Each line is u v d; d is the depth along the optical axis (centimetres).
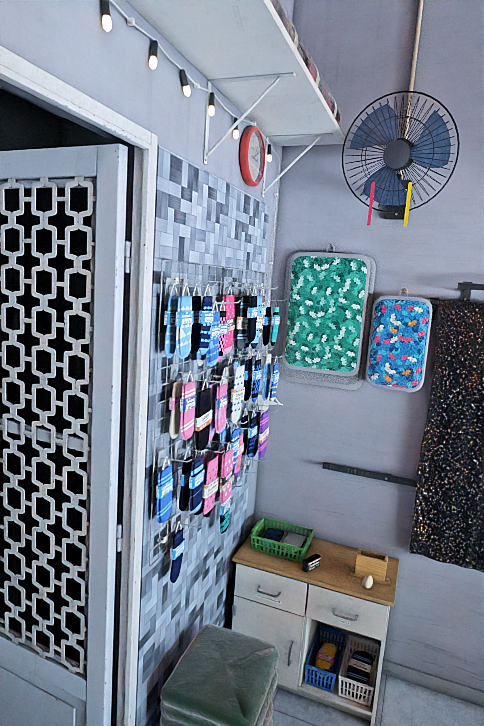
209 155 153.8
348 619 194.6
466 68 189.9
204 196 153.0
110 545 138.1
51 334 137.7
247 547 223.9
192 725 148.0
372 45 200.9
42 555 150.2
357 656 224.7
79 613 146.2
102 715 146.6
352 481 227.2
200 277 157.3
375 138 179.5
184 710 148.4
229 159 168.2
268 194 209.7
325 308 217.2
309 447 232.7
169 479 143.6
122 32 107.7
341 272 212.6
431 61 193.9
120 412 139.3
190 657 165.0
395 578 207.9
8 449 151.0
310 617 204.9
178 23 115.2
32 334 140.9
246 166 175.5
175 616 171.5
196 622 190.9
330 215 215.6
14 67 81.9
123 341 135.9
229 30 116.8
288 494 239.7
